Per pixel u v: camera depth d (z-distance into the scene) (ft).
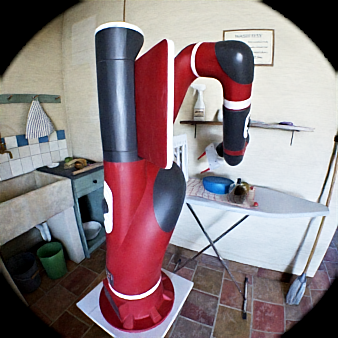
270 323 3.325
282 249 4.203
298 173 3.581
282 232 4.085
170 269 5.019
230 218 4.530
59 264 4.380
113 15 4.070
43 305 3.568
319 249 3.809
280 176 3.754
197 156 4.382
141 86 0.804
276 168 3.741
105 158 0.971
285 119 3.389
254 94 3.484
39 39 4.172
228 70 1.420
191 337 3.200
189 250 5.339
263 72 3.286
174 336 3.225
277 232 4.137
